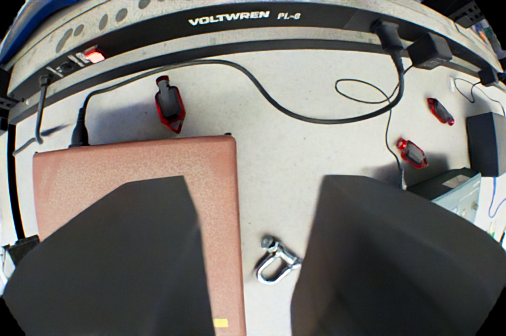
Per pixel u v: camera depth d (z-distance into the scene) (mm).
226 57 290
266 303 289
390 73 307
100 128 277
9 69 227
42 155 166
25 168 263
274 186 292
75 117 274
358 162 300
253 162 290
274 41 266
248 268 288
